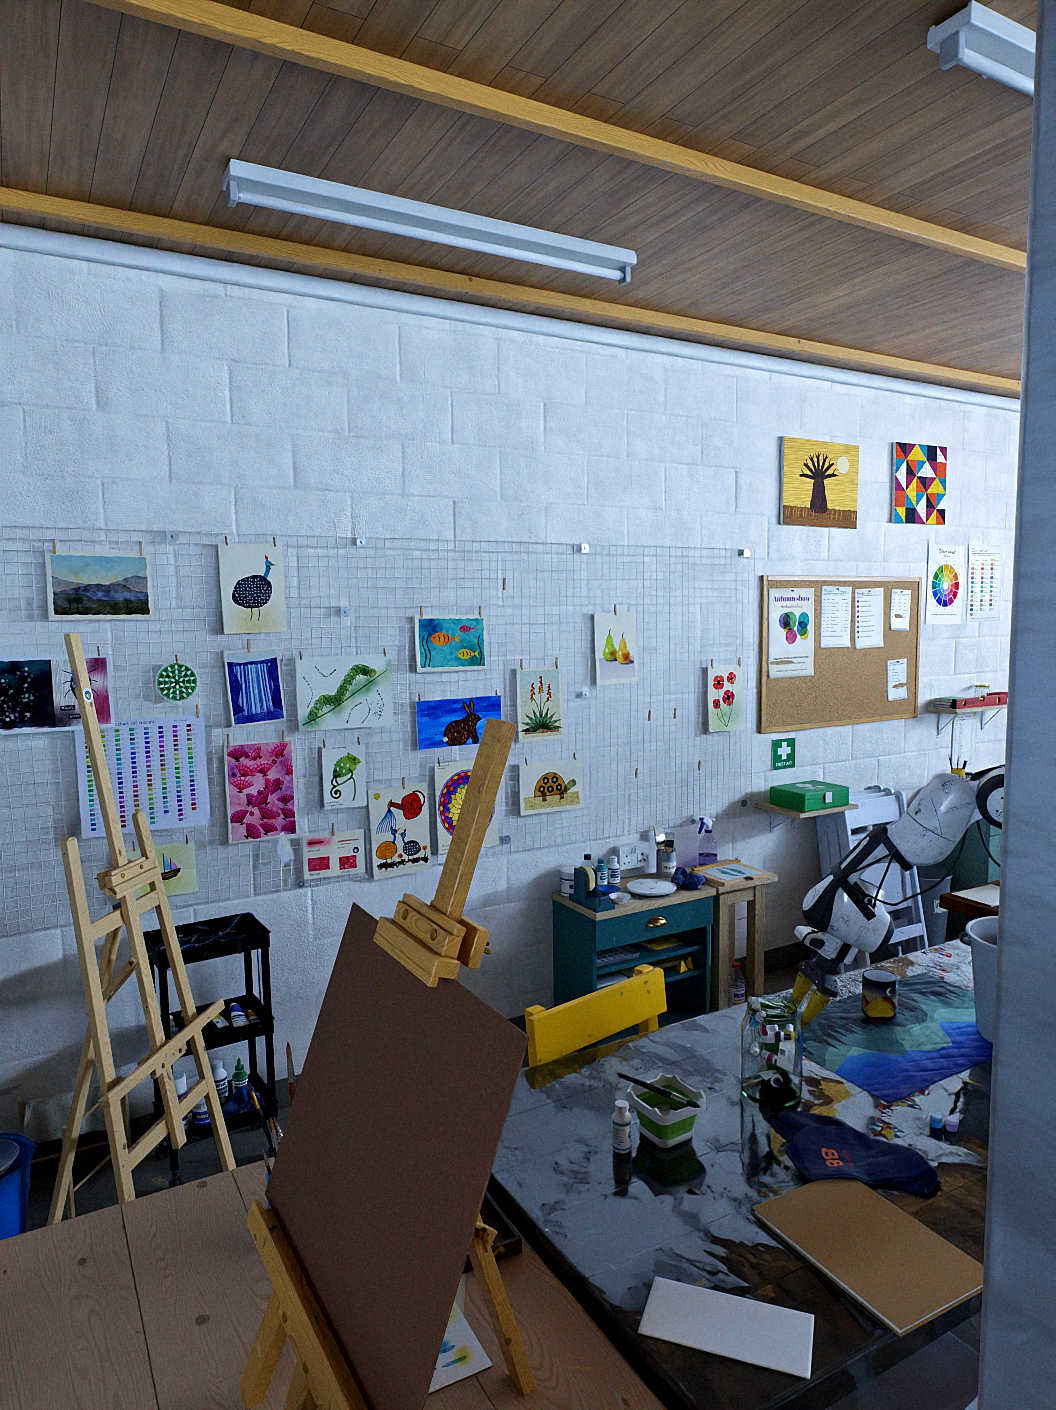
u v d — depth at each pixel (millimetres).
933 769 4918
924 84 1967
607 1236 1455
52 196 2421
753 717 4226
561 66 1883
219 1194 1616
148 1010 2422
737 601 4116
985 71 1793
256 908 3142
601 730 3774
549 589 3617
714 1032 2157
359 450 3183
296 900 3209
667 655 3943
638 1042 2113
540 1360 1245
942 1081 1918
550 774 3665
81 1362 1254
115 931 2422
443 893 1088
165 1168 2911
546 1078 1955
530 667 3575
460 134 2143
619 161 2282
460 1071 947
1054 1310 255
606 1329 1402
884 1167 1601
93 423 2765
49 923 2825
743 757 4216
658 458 3830
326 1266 1062
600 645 3731
